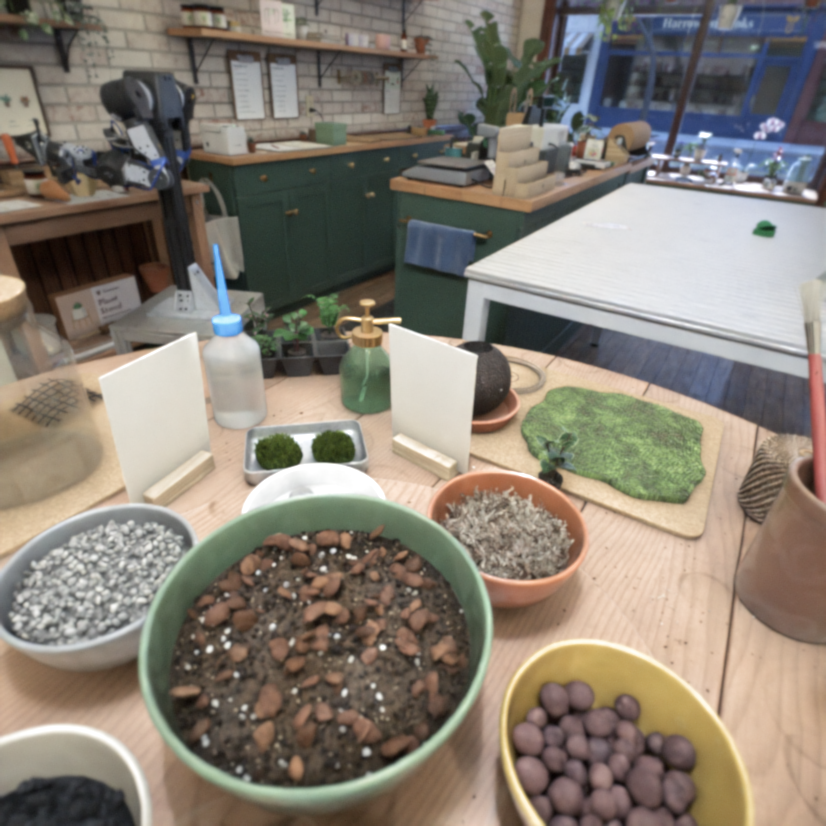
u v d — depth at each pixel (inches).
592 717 11.50
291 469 19.19
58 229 75.96
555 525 16.02
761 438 26.38
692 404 28.92
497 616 15.31
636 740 11.30
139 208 84.89
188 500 20.74
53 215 73.39
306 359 28.62
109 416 17.24
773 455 20.17
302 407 26.85
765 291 50.29
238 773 9.05
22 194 78.47
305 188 117.08
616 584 18.20
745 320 43.63
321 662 10.24
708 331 42.76
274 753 9.17
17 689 12.92
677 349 121.12
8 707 12.55
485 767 11.93
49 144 60.91
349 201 131.44
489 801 11.37
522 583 13.31
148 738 12.12
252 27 109.95
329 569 12.35
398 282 90.87
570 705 11.90
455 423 21.36
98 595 12.53
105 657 11.89
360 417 26.49
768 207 88.04
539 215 78.97
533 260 55.35
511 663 14.10
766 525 16.78
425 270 86.77
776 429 94.02
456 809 11.22
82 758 10.14
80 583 12.75
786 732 14.23
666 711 11.59
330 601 11.47
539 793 10.33
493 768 11.92
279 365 30.55
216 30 93.88
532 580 13.40
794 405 101.63
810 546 15.17
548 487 16.57
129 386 17.58
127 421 18.01
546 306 49.54
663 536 20.26
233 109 112.24
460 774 11.79
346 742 9.30
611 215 76.64
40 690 12.92
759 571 16.89
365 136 141.46
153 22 93.46
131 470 18.93
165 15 94.88
